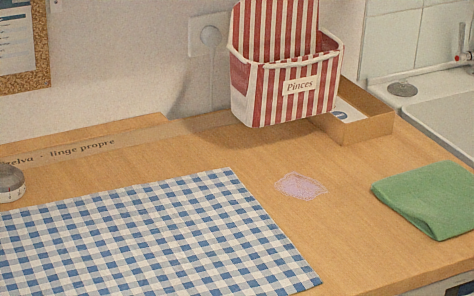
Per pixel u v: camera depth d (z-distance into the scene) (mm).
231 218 1503
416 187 1586
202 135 1748
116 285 1343
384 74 2060
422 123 1908
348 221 1517
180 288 1345
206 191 1568
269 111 1635
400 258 1434
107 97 1754
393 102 1987
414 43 2059
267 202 1556
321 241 1465
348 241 1468
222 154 1689
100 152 1677
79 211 1504
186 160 1666
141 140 1721
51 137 1719
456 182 1603
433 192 1582
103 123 1774
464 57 2069
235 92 1651
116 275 1365
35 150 1676
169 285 1350
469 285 1543
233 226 1484
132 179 1603
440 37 2089
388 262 1424
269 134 1761
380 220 1523
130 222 1484
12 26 1584
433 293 1506
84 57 1690
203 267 1388
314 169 1655
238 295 1334
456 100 2044
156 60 1767
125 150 1688
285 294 1341
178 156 1677
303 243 1458
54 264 1381
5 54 1603
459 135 2096
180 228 1474
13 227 1458
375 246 1459
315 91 1663
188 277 1367
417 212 1511
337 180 1626
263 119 1638
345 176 1639
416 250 1454
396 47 2039
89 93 1731
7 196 1516
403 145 1743
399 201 1552
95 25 1670
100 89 1739
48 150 1677
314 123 1797
